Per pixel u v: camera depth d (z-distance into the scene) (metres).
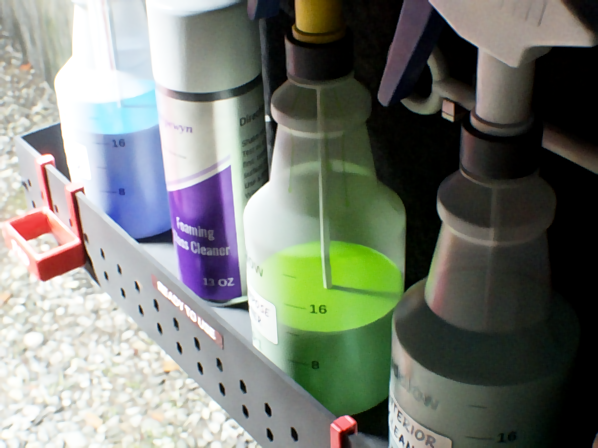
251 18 0.558
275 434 0.591
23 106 3.150
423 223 0.584
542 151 0.485
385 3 0.541
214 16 0.582
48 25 2.880
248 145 0.636
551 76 0.463
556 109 0.468
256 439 0.617
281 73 0.650
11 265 2.421
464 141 0.427
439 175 0.556
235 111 0.618
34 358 2.137
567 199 0.482
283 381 0.557
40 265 0.734
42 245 2.500
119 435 1.941
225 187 0.642
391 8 0.538
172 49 0.596
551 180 0.487
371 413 0.601
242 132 0.628
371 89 0.579
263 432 0.605
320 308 0.550
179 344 0.671
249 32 0.602
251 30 0.604
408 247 0.604
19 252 0.759
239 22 0.592
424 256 0.595
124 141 0.716
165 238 0.764
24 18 3.145
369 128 0.594
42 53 3.057
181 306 0.637
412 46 0.437
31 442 1.937
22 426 1.959
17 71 3.360
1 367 2.118
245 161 0.640
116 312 2.256
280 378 0.559
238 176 0.642
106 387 2.054
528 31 0.382
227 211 0.652
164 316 0.669
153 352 2.147
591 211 0.472
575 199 0.478
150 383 2.062
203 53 0.593
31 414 1.995
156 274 0.654
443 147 0.545
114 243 0.698
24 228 0.785
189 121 0.618
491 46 0.399
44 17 2.898
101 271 0.742
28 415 1.994
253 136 0.637
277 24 0.633
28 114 3.101
